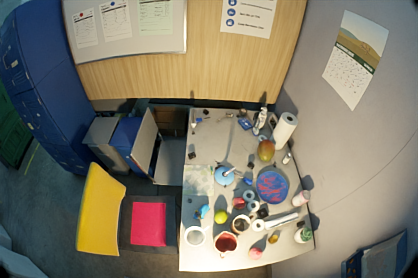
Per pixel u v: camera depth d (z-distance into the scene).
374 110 0.323
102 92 1.099
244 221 0.618
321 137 0.662
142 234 0.784
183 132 1.632
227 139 0.985
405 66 0.131
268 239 0.565
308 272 0.473
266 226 0.611
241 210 0.685
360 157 0.391
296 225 0.614
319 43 0.603
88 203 0.554
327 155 0.605
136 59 0.922
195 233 0.578
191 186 0.756
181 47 0.865
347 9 0.321
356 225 0.321
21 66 0.348
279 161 0.887
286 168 0.854
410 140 0.146
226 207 0.694
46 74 0.577
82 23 0.627
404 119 0.175
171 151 1.241
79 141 1.030
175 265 0.962
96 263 0.804
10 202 0.693
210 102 1.818
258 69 0.994
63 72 0.748
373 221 0.240
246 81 1.072
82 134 1.073
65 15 0.531
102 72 0.962
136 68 0.973
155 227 0.830
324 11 0.480
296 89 0.900
